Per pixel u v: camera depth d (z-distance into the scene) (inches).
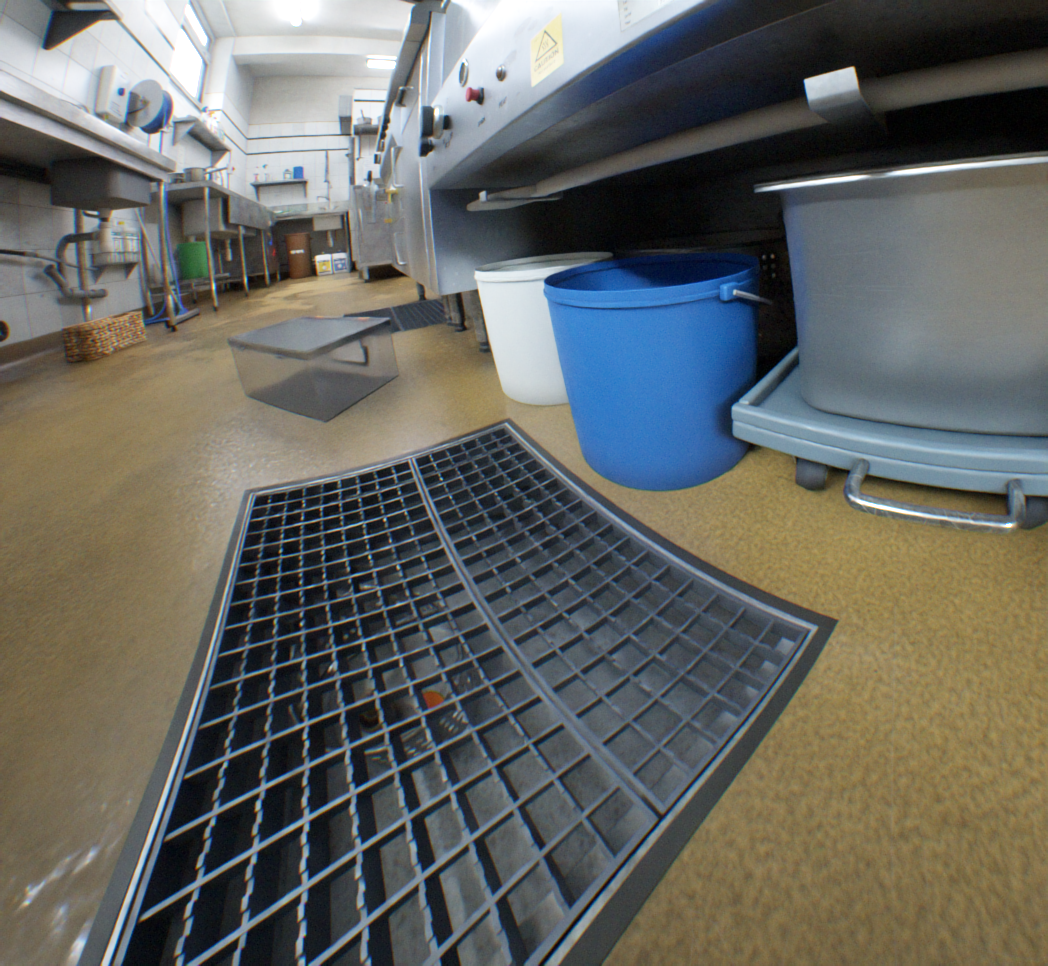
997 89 5.34
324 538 8.00
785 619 6.02
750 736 2.47
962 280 6.64
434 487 13.35
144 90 28.44
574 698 5.73
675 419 13.02
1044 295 4.89
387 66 153.50
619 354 13.03
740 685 5.84
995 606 2.98
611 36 8.40
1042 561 3.15
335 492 11.12
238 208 71.74
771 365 25.17
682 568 8.97
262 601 3.62
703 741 2.77
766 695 3.84
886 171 7.51
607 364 13.29
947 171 6.64
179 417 10.77
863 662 3.57
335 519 9.42
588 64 9.19
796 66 9.51
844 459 7.92
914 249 7.58
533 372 22.29
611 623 6.99
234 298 71.45
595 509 12.52
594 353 13.53
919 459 6.29
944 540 6.38
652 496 13.14
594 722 4.68
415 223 32.87
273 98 135.42
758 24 7.06
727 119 11.22
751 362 14.91
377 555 8.29
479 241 29.62
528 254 33.01
